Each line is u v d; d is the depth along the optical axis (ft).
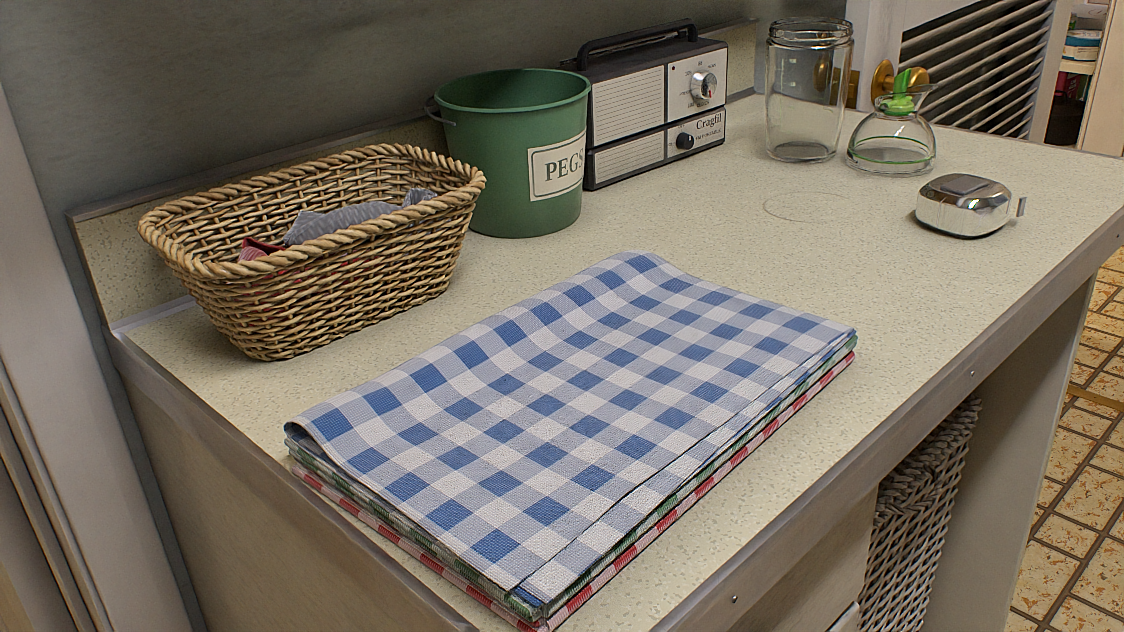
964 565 4.218
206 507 2.341
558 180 2.716
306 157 2.617
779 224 2.787
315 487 1.745
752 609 1.858
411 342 2.246
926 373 2.013
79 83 2.191
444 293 2.477
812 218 2.816
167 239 2.077
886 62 4.056
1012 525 3.953
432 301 2.438
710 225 2.805
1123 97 9.351
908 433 1.929
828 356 1.939
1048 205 2.818
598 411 1.785
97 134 2.257
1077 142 10.311
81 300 2.355
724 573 1.505
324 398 2.039
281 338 2.139
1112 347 7.616
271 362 2.192
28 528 2.861
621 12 3.463
